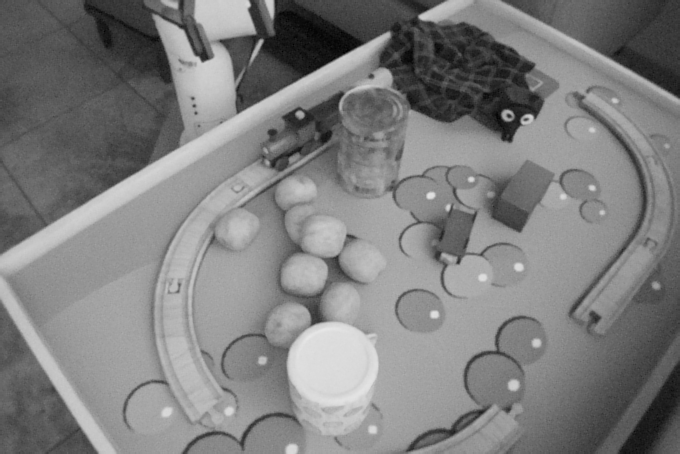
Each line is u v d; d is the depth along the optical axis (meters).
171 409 0.530
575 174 0.734
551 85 0.846
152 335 0.577
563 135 0.780
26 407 1.095
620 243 0.665
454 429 0.524
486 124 0.785
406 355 0.571
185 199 0.691
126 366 0.555
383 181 0.676
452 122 0.788
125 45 1.860
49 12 1.999
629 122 0.786
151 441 0.510
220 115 0.902
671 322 0.598
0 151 1.543
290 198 0.647
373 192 0.688
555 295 0.618
